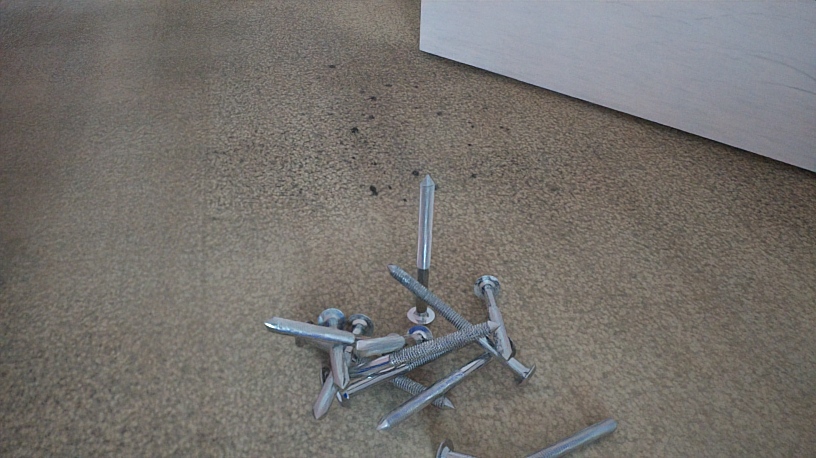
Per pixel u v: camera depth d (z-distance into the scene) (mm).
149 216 536
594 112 705
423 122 676
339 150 627
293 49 823
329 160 612
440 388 383
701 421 387
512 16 717
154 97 708
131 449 362
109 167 594
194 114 679
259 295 465
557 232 532
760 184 598
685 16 614
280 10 937
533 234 529
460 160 618
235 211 544
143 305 453
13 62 776
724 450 371
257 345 427
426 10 778
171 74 756
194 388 398
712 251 517
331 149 628
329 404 349
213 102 701
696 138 665
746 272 498
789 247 524
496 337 391
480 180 591
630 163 622
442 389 384
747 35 590
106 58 789
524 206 560
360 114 687
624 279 488
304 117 679
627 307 464
